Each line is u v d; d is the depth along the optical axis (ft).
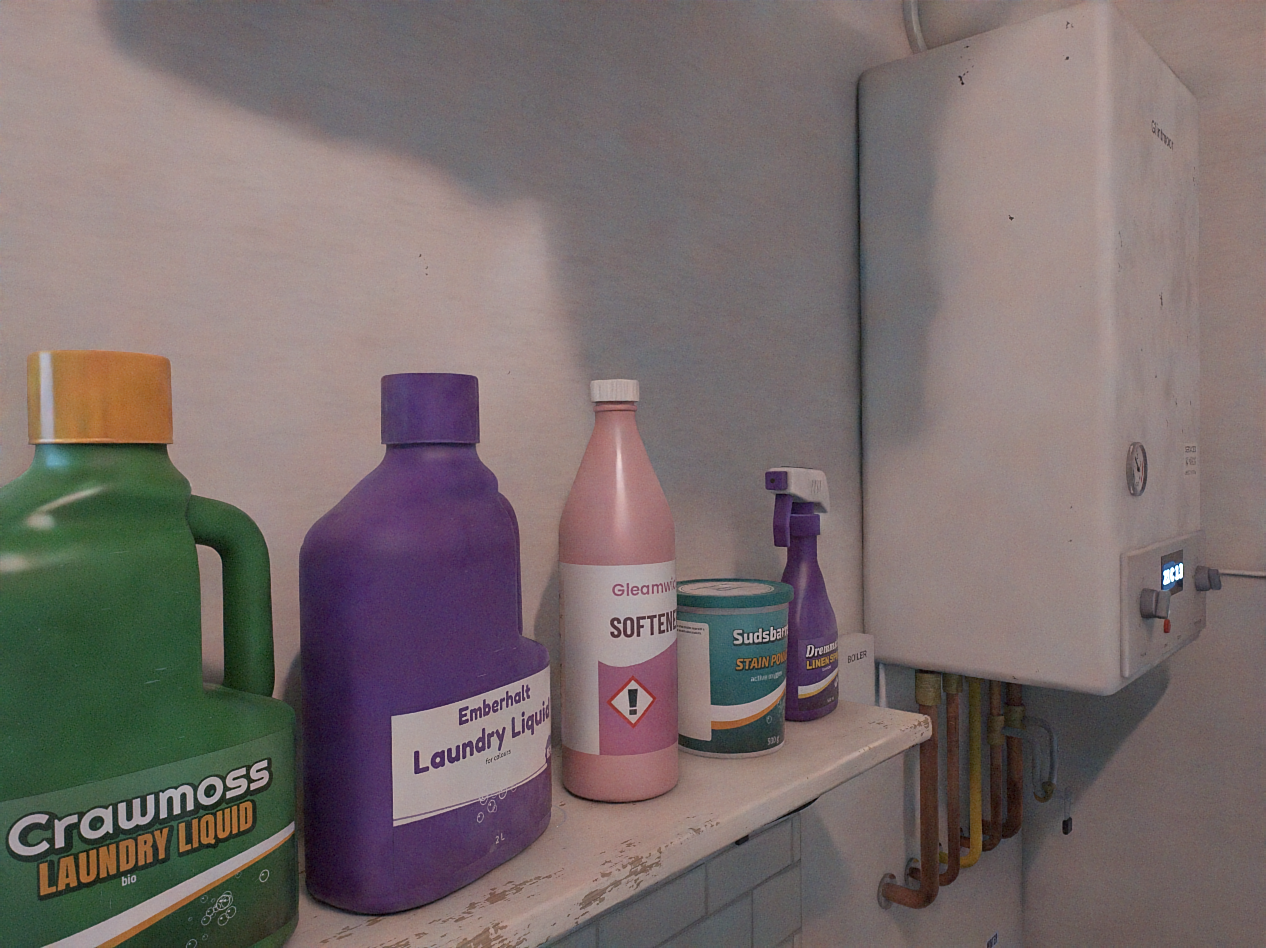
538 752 1.919
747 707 2.427
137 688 1.314
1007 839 4.666
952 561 3.545
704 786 2.240
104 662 1.282
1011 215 3.372
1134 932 4.761
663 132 2.911
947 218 3.529
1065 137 3.245
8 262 1.628
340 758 1.621
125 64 1.767
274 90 1.983
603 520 2.125
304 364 2.033
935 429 3.578
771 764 2.391
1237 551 4.430
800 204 3.487
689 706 2.466
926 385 3.598
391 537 1.622
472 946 1.545
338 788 1.625
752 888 3.246
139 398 1.373
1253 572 4.364
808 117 3.527
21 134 1.642
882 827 3.956
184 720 1.364
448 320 2.313
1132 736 4.748
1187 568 3.828
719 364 3.122
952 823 3.989
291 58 2.011
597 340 2.698
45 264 1.670
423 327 2.259
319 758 1.647
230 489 1.914
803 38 3.501
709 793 2.194
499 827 1.797
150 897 1.326
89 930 1.268
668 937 2.908
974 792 4.158
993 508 3.438
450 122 2.317
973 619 3.496
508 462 2.454
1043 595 3.327
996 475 3.428
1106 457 3.189
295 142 2.018
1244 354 4.394
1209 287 4.482
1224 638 4.473
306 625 1.661
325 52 2.069
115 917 1.292
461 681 1.709
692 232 3.017
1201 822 4.553
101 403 1.339
